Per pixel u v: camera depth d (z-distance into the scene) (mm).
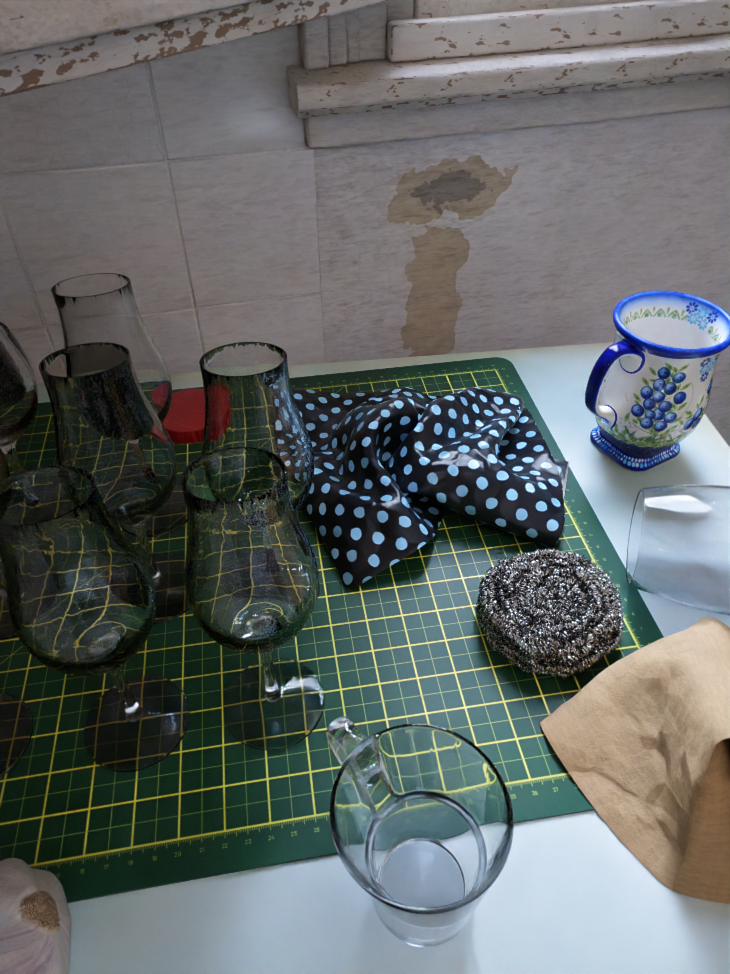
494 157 754
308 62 630
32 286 727
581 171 787
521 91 663
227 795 426
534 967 365
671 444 603
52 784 432
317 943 373
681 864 384
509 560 521
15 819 418
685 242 879
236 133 676
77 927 380
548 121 722
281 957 369
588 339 945
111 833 412
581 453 645
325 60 631
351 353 874
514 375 727
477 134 734
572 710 450
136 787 430
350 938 375
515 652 481
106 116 642
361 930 377
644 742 422
